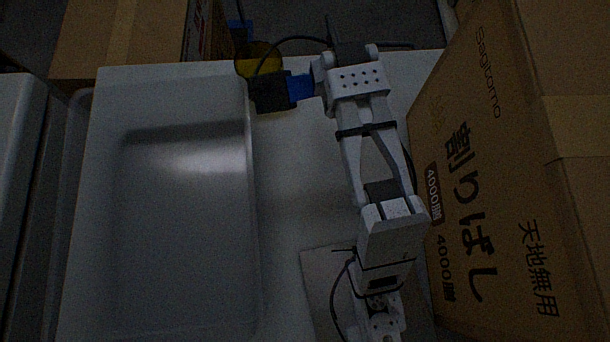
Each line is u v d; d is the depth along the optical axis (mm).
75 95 856
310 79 356
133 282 486
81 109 1536
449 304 412
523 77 267
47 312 604
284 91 347
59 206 652
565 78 252
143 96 584
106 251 500
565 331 227
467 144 356
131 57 813
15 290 544
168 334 464
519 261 275
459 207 379
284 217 518
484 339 334
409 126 546
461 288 379
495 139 305
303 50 1651
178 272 491
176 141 558
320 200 528
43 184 614
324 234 511
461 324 385
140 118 571
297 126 568
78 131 723
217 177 538
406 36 1684
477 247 342
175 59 812
